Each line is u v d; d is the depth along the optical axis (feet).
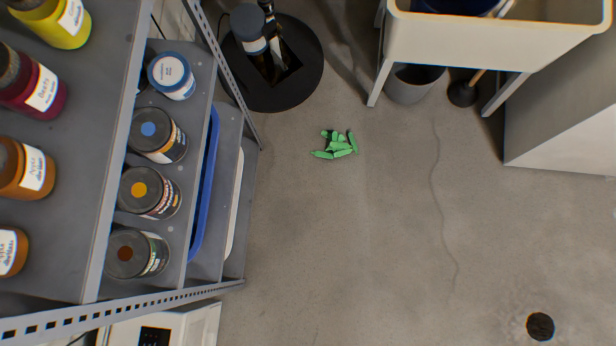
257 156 6.554
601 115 4.436
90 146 2.223
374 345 6.306
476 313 6.344
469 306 6.365
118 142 2.270
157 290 3.462
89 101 2.268
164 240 3.494
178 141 3.437
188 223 3.566
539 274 6.417
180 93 3.605
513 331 6.283
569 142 5.316
